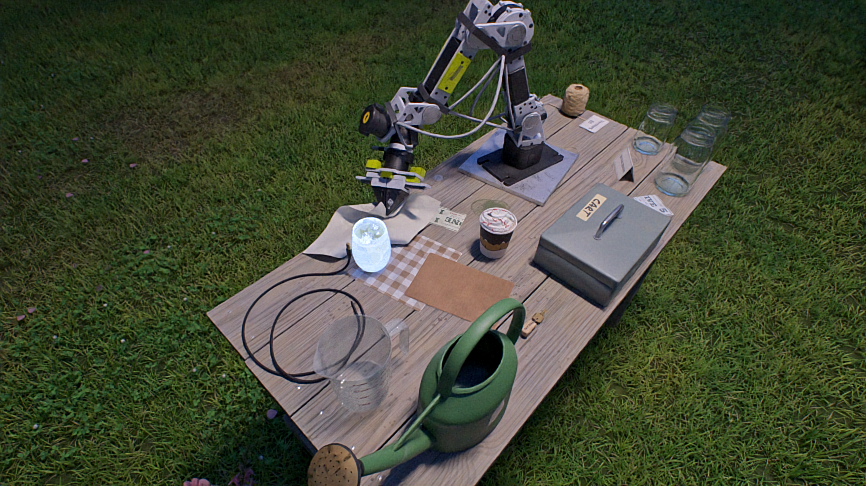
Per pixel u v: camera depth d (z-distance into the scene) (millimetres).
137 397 1479
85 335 1679
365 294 916
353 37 3553
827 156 2568
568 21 3908
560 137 1325
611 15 3963
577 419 1516
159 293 1829
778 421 1529
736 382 1610
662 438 1468
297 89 2947
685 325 1775
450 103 2854
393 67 3237
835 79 3202
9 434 1442
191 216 2141
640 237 928
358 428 732
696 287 1875
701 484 1388
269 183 2320
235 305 891
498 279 949
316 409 751
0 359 1597
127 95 2885
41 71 3070
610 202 1001
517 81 992
